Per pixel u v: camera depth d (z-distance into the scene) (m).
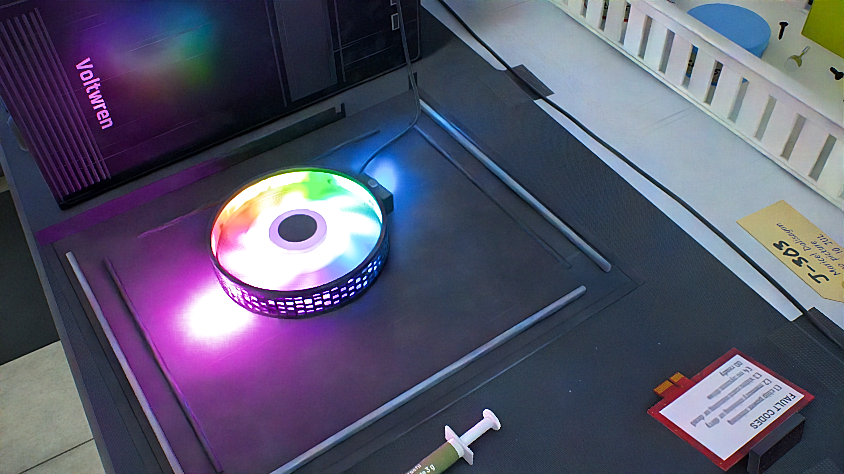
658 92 0.647
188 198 0.566
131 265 0.522
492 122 0.620
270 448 0.427
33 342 1.417
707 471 0.414
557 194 0.562
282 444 0.429
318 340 0.477
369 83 0.660
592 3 0.687
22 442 1.283
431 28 0.716
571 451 0.423
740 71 0.571
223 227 0.527
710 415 0.425
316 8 0.582
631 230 0.536
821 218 0.543
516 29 0.717
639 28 0.647
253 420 0.440
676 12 0.598
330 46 0.612
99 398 0.453
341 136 0.610
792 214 0.546
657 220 0.542
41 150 0.522
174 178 0.566
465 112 0.630
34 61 0.483
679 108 0.632
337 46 0.617
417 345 0.472
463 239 0.532
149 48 0.524
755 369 0.447
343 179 0.550
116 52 0.512
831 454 0.419
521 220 0.540
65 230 0.539
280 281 0.490
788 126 0.553
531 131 0.611
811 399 0.424
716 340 0.471
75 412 1.320
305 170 0.551
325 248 0.507
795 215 0.545
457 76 0.664
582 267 0.512
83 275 0.511
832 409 0.437
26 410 1.325
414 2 0.636
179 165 0.593
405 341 0.475
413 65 0.677
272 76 0.597
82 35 0.492
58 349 1.410
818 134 0.533
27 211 0.562
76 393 1.346
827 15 0.656
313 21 0.588
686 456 0.420
